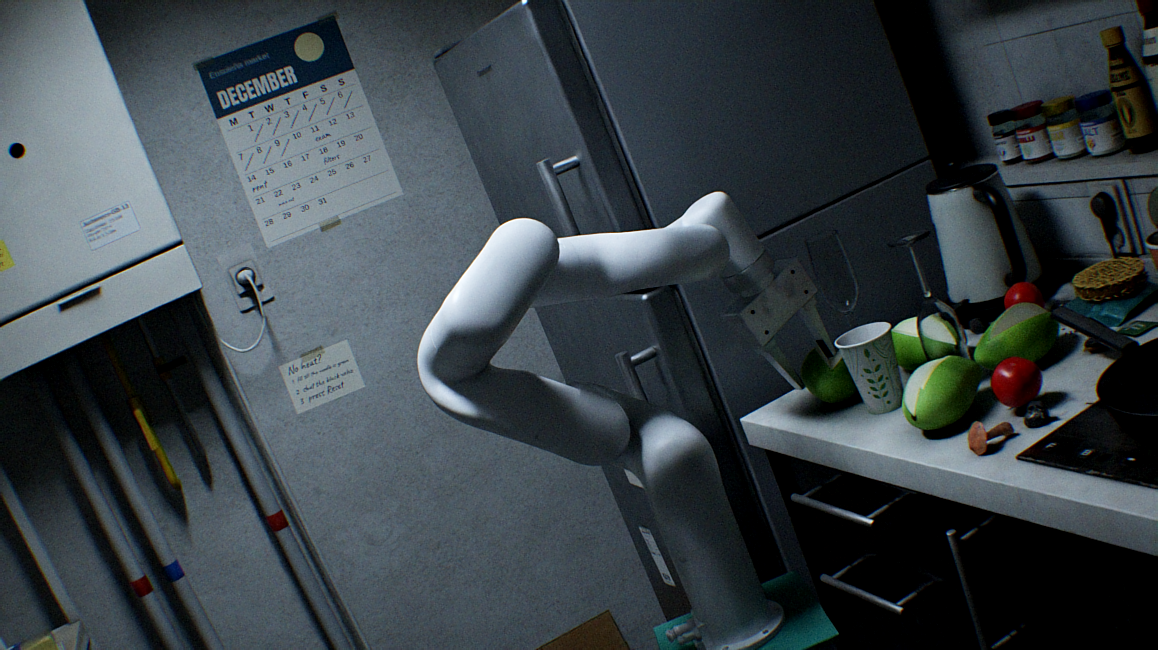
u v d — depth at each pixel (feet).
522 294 4.331
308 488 7.502
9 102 5.995
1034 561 3.989
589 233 5.909
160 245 6.366
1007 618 4.311
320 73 7.381
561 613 8.215
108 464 7.010
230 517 7.318
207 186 7.158
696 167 5.728
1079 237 5.579
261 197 7.289
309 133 7.379
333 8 7.387
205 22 7.084
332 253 7.484
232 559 7.334
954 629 4.733
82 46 6.127
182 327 6.884
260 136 7.262
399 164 7.616
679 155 5.691
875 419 4.935
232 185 7.217
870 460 4.657
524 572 8.094
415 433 7.754
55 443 6.878
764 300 5.220
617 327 6.146
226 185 7.203
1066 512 3.596
